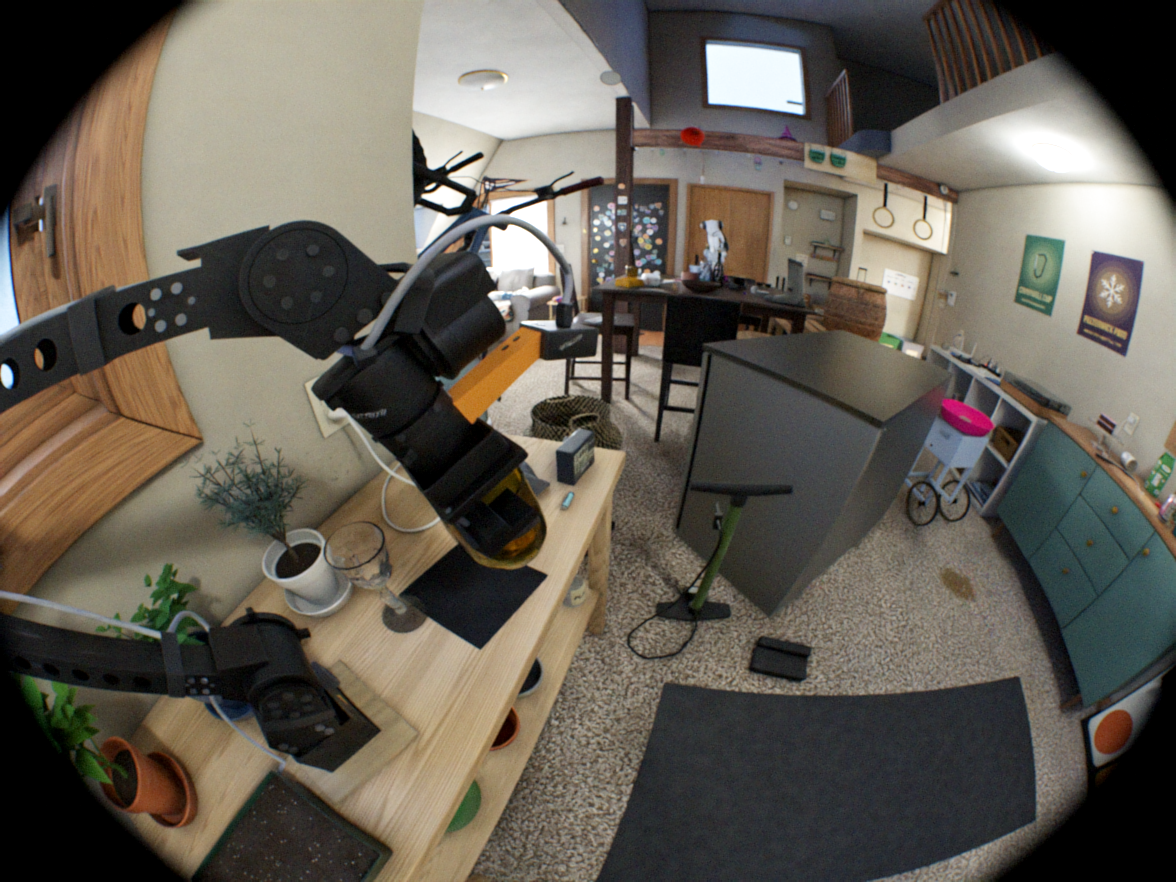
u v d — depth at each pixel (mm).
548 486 674
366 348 166
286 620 228
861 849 311
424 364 226
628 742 805
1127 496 402
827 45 1698
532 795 640
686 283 2164
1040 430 1096
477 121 2712
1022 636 753
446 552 526
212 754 154
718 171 3261
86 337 54
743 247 3722
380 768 224
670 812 582
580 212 3987
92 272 114
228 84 135
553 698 699
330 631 375
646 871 408
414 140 786
